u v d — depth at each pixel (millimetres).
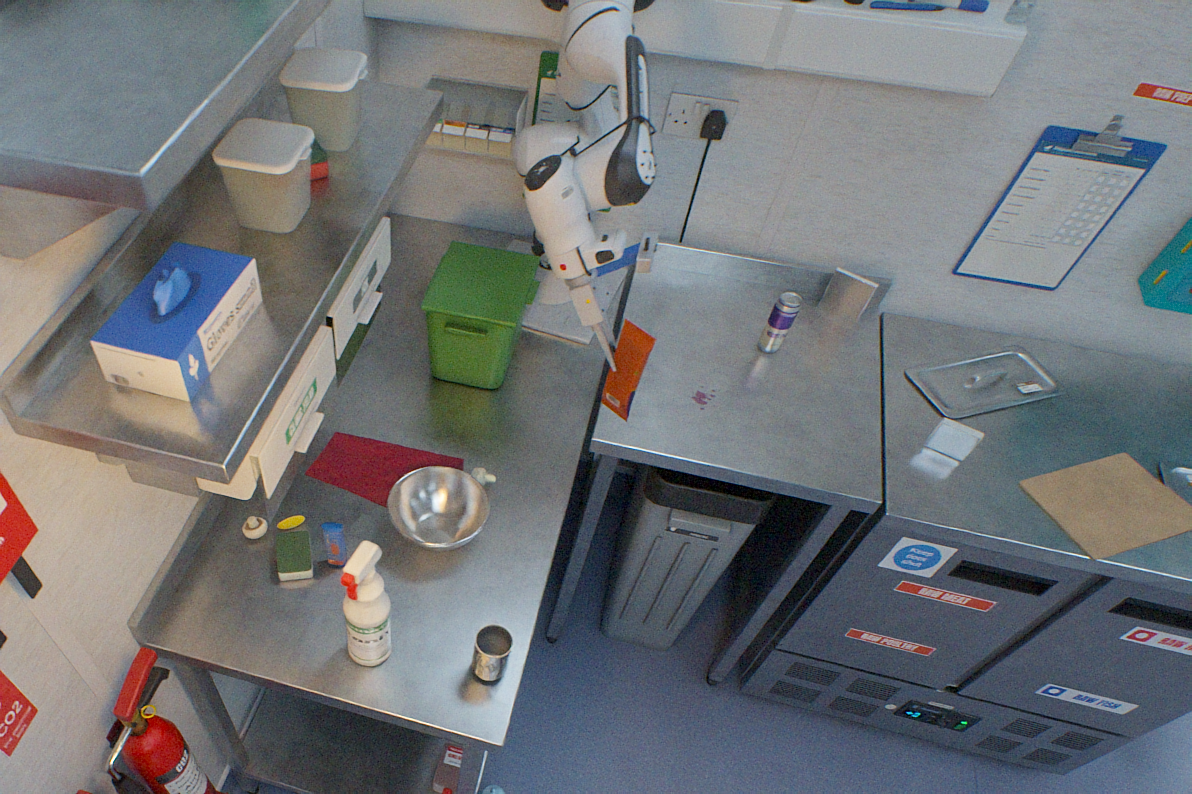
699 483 2405
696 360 1801
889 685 2071
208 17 767
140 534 1355
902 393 1775
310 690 1377
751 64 1550
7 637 1036
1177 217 1611
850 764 2232
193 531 1501
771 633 2144
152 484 1268
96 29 756
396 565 1517
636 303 1913
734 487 2144
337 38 1595
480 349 1674
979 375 1763
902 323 1904
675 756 2253
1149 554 1528
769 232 1891
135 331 937
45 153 635
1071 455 1668
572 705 2343
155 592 1419
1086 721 1945
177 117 663
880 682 2073
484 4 1602
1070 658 1782
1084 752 2049
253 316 1050
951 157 1653
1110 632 1681
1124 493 1605
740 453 1646
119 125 657
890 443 1693
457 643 1423
